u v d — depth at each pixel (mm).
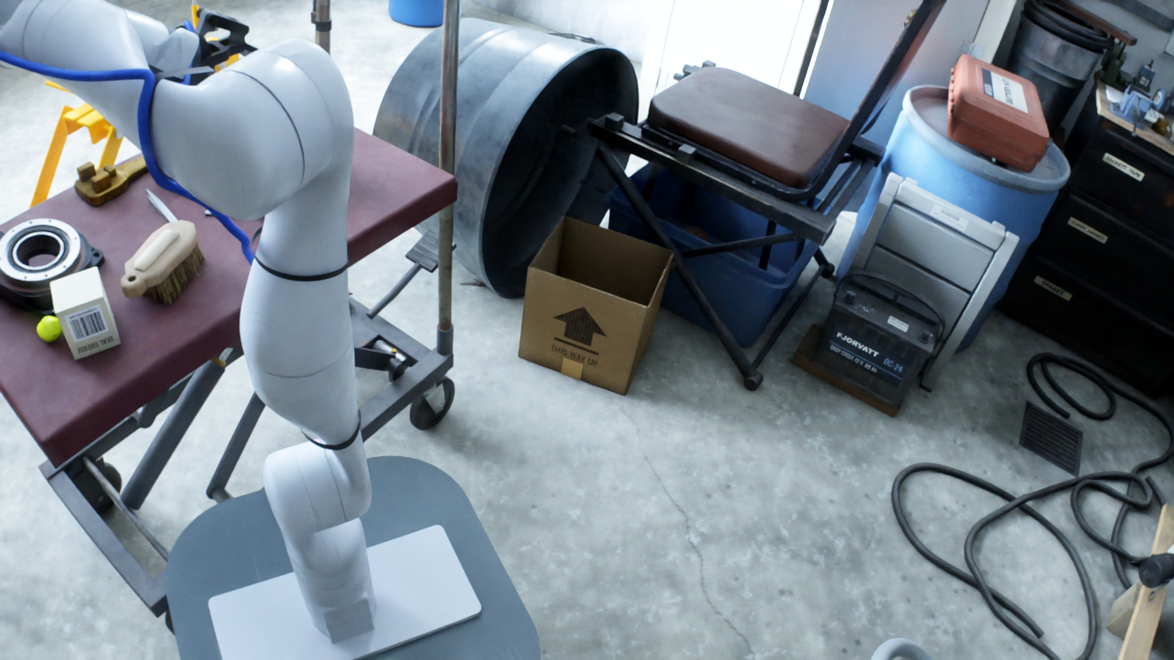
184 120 388
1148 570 1252
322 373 563
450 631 935
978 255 1595
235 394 1536
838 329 1712
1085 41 1703
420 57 1618
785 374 1829
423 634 919
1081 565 1459
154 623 1130
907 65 1562
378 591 951
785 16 2195
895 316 1675
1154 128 1651
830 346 1749
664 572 1378
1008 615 1370
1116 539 1524
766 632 1305
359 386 1610
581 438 1595
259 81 399
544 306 1617
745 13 2266
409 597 952
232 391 1541
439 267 1330
